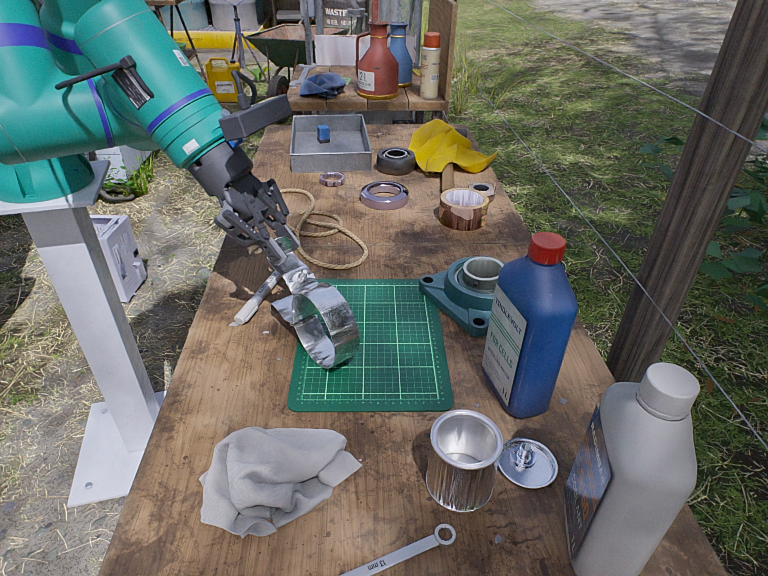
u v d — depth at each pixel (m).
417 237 1.031
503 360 0.643
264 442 0.576
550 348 0.584
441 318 0.823
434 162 1.253
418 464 0.602
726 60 0.664
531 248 0.561
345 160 1.274
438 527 0.532
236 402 0.674
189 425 0.642
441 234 1.042
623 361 0.942
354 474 0.590
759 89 0.656
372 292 0.871
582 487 0.489
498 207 1.144
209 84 4.502
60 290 1.228
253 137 3.910
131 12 0.602
